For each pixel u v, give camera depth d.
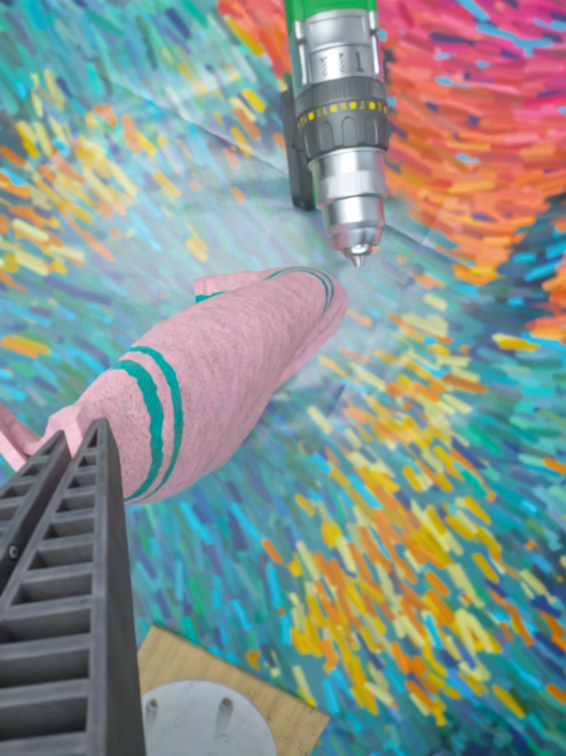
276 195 0.598
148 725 0.586
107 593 0.114
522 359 0.599
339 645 0.621
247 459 0.613
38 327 0.612
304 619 0.620
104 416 0.188
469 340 0.600
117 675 0.103
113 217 0.604
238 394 0.343
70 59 0.597
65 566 0.122
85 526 0.137
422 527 0.611
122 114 0.598
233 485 0.615
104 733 0.087
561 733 0.619
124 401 0.202
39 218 0.606
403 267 0.598
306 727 0.617
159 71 0.595
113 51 0.595
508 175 0.590
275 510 0.615
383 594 0.616
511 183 0.590
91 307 0.609
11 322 0.613
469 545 0.611
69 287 0.609
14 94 0.600
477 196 0.592
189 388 0.259
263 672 0.625
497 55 0.584
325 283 0.541
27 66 0.598
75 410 0.174
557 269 0.593
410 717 0.622
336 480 0.611
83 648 0.102
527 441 0.603
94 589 0.114
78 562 0.130
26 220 0.607
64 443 0.169
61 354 0.613
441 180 0.592
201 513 0.617
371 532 0.613
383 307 0.601
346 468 0.610
